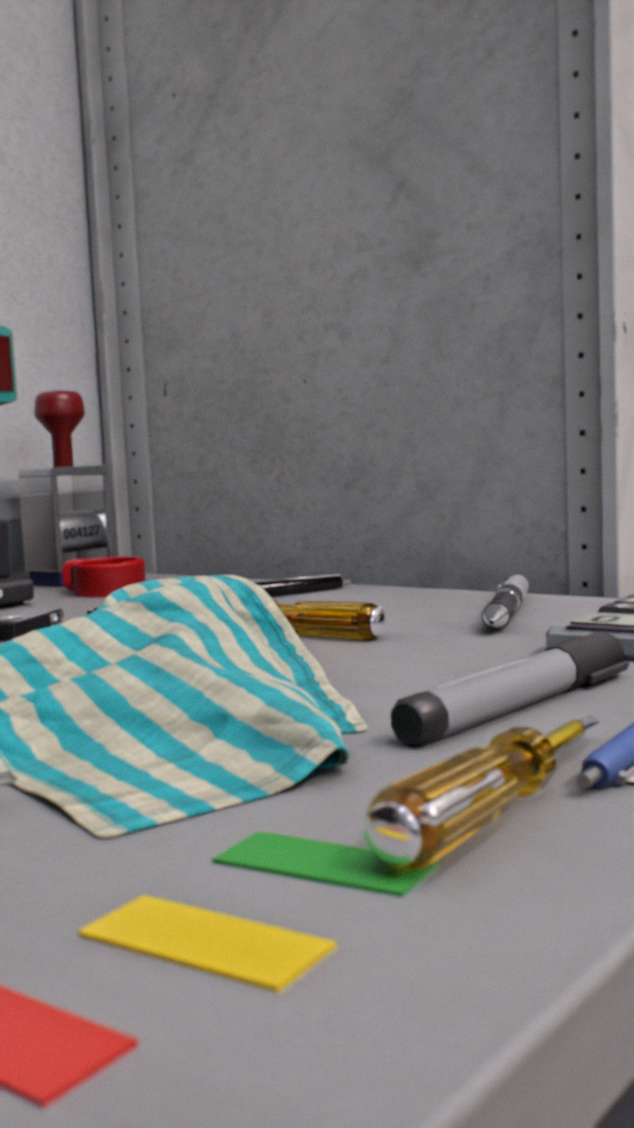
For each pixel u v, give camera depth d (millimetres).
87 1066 173
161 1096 166
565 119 693
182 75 896
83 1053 177
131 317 962
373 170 791
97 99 950
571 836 266
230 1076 170
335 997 193
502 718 382
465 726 363
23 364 918
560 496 728
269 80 840
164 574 892
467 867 250
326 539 856
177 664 374
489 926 219
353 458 831
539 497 737
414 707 346
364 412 820
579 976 197
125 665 382
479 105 732
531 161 714
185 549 957
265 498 891
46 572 839
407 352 790
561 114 694
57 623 644
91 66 944
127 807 299
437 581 796
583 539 718
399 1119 158
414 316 783
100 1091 168
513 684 381
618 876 241
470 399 762
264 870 252
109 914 230
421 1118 158
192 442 936
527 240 722
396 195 781
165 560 974
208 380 916
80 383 966
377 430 814
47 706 362
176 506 957
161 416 956
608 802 290
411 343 787
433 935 216
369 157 792
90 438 976
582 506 715
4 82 894
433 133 757
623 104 671
